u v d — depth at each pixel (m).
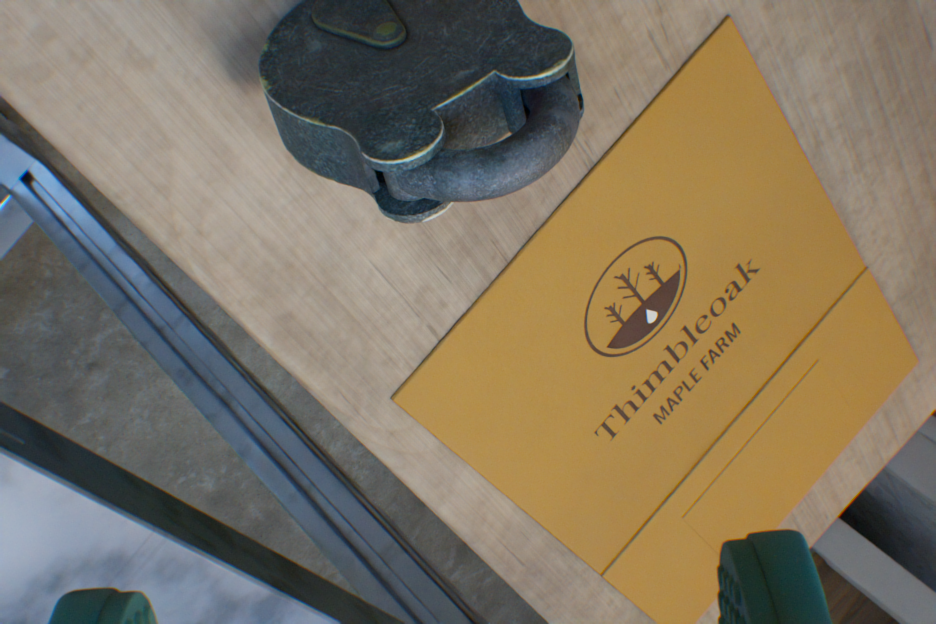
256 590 0.562
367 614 0.668
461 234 0.537
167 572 0.529
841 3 0.604
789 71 0.605
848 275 0.703
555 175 0.552
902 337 0.759
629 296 0.609
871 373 0.758
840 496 0.810
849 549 2.346
